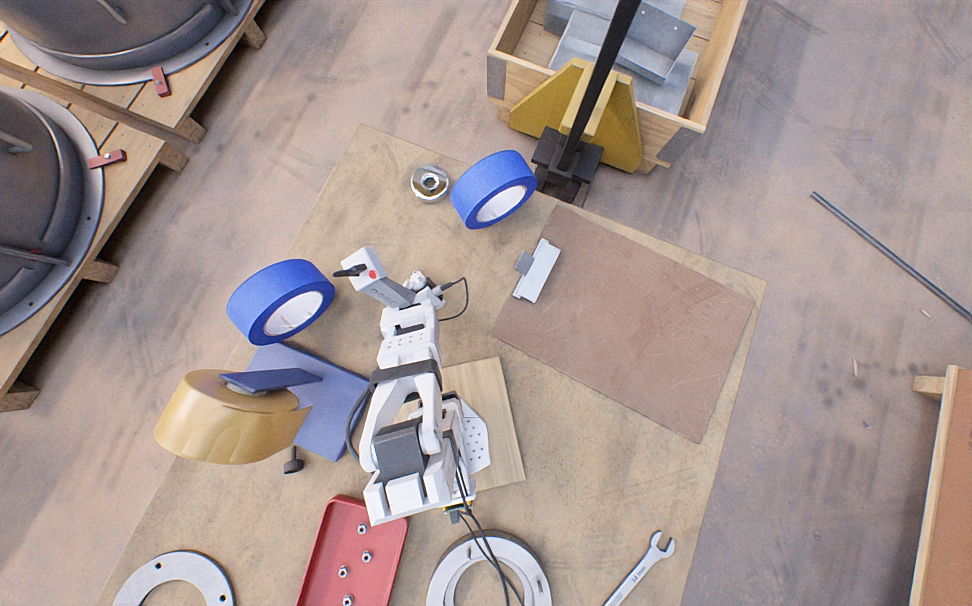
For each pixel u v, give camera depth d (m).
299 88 1.455
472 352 0.490
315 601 0.429
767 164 1.409
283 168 1.386
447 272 0.512
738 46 1.515
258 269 1.307
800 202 1.379
